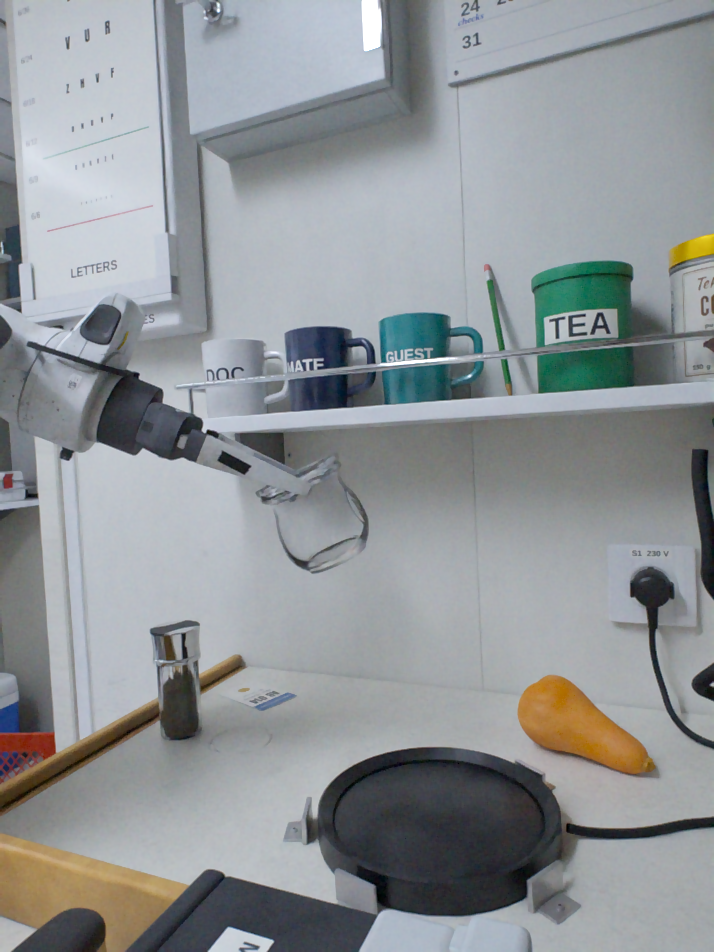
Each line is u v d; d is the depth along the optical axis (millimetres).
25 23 902
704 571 178
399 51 724
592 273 590
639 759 548
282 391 786
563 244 702
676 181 656
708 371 566
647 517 684
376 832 467
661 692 643
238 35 753
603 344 577
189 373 907
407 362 650
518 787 518
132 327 528
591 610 711
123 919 377
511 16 702
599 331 594
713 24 636
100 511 986
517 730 654
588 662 716
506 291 729
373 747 632
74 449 514
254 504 876
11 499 2220
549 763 585
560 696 589
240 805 541
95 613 1002
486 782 528
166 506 935
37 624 2353
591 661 714
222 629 908
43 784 592
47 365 484
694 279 570
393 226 777
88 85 863
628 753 550
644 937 379
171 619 943
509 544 743
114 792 572
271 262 845
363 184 789
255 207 850
